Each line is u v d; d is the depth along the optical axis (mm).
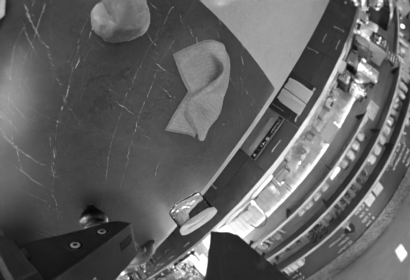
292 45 314
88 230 62
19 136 84
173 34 152
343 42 905
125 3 72
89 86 128
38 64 72
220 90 242
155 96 194
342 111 1383
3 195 70
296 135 1207
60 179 154
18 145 86
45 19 51
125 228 75
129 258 71
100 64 123
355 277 639
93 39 101
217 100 255
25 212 113
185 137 285
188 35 164
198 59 195
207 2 144
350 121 1306
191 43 174
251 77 295
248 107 360
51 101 103
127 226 78
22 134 87
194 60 193
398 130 750
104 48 115
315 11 274
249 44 233
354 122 1271
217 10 159
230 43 209
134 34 100
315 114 1247
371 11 680
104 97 148
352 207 1062
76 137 148
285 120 1292
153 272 2298
